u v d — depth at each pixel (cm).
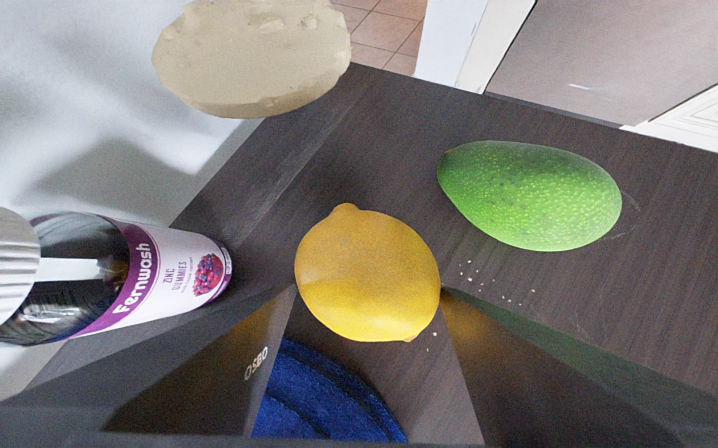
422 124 20.0
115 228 14.3
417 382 15.1
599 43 73.6
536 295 15.9
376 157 19.6
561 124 19.0
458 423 14.3
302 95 9.6
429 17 86.0
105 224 13.5
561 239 11.8
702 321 14.7
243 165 20.4
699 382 13.9
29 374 19.3
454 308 11.0
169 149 18.5
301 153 20.2
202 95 9.7
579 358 5.4
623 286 15.6
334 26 10.1
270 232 18.6
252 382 8.1
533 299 15.8
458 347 10.4
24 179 13.0
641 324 14.9
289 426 12.7
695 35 64.0
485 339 8.3
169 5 13.9
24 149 12.3
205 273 14.4
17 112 11.5
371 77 21.8
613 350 14.7
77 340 17.6
